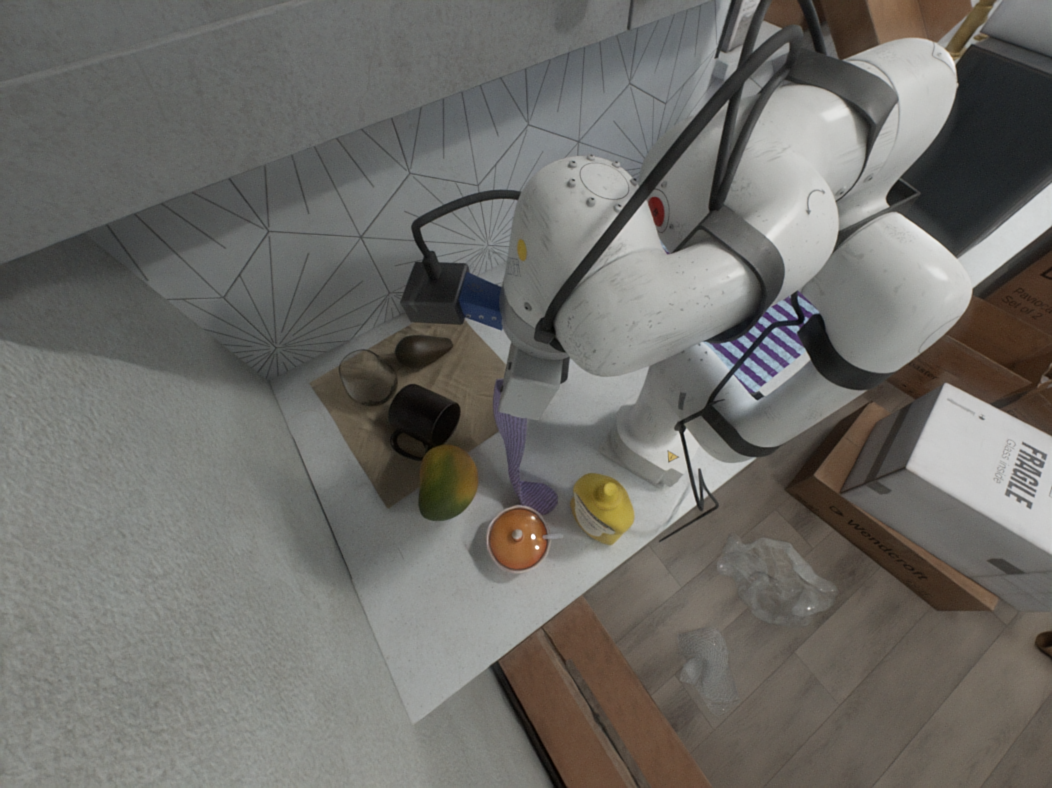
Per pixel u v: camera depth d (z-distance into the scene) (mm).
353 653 506
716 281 189
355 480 699
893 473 1152
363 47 260
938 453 1120
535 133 733
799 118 212
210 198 529
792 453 1647
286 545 506
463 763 620
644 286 187
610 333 194
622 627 1375
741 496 1571
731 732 1233
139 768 222
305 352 802
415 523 662
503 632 584
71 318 378
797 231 194
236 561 399
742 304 205
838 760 1194
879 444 1341
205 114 241
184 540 351
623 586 1435
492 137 691
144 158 240
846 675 1291
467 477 615
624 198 199
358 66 266
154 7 205
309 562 535
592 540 640
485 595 608
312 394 784
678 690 1287
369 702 475
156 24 210
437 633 586
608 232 173
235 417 577
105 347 400
